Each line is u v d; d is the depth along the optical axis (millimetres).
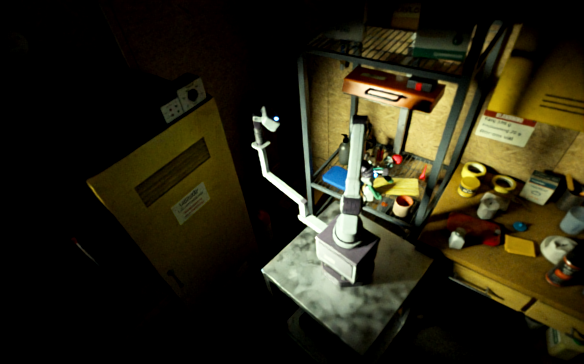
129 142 1192
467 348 1898
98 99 1313
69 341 1266
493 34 1269
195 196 1514
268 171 1435
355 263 1175
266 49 2043
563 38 933
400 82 1335
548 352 1563
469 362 1847
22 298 1339
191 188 1473
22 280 1264
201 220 1617
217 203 1668
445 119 1613
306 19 1732
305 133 1538
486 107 1458
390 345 1955
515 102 1114
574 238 1337
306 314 1890
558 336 1498
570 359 1506
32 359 1232
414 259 1395
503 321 1646
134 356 1366
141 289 1392
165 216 1410
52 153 1197
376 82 1356
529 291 1212
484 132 1530
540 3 916
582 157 1352
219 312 2218
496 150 1555
